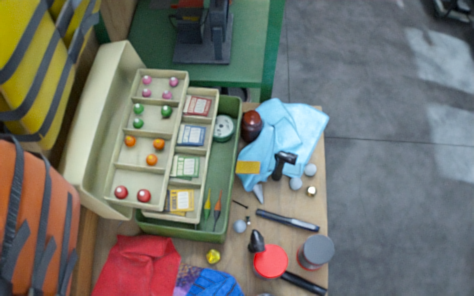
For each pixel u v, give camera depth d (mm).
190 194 851
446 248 1802
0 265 357
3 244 368
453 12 2420
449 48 2409
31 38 449
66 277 542
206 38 1154
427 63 2333
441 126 2123
